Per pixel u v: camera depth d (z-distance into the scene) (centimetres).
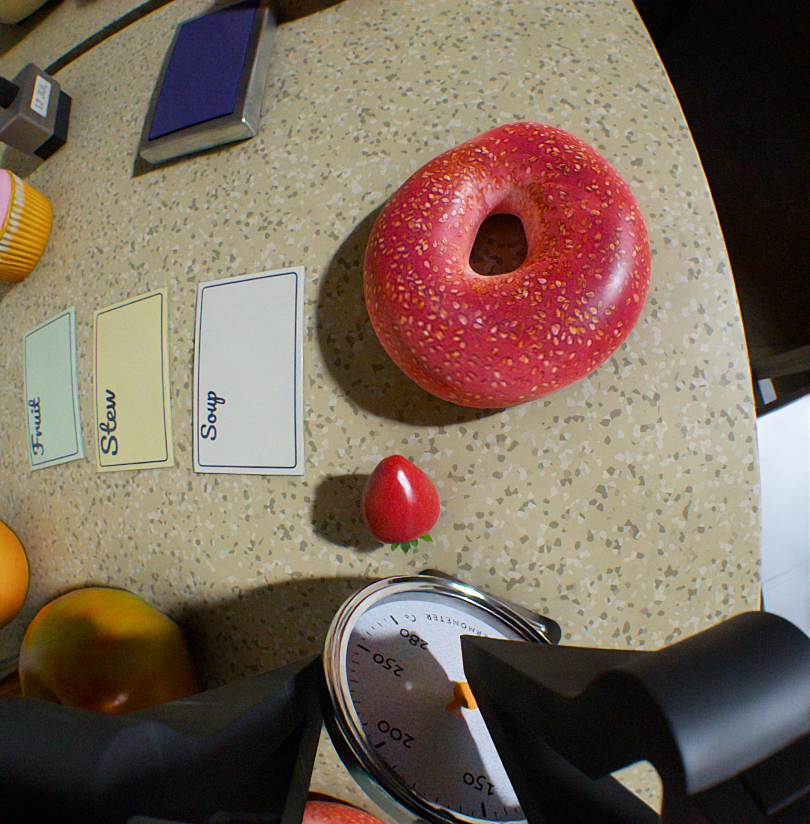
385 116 15.2
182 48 16.4
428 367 12.0
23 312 19.3
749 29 90.0
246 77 15.4
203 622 15.7
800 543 23.8
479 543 13.7
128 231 17.7
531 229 12.5
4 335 19.6
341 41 15.9
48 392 18.1
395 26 15.5
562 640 13.0
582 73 13.7
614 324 11.0
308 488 15.0
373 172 15.2
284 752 6.6
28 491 18.4
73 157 19.3
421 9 15.3
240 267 16.1
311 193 15.7
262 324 15.6
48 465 17.9
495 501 13.7
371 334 14.8
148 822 16.3
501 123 14.3
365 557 14.5
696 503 12.3
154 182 17.5
